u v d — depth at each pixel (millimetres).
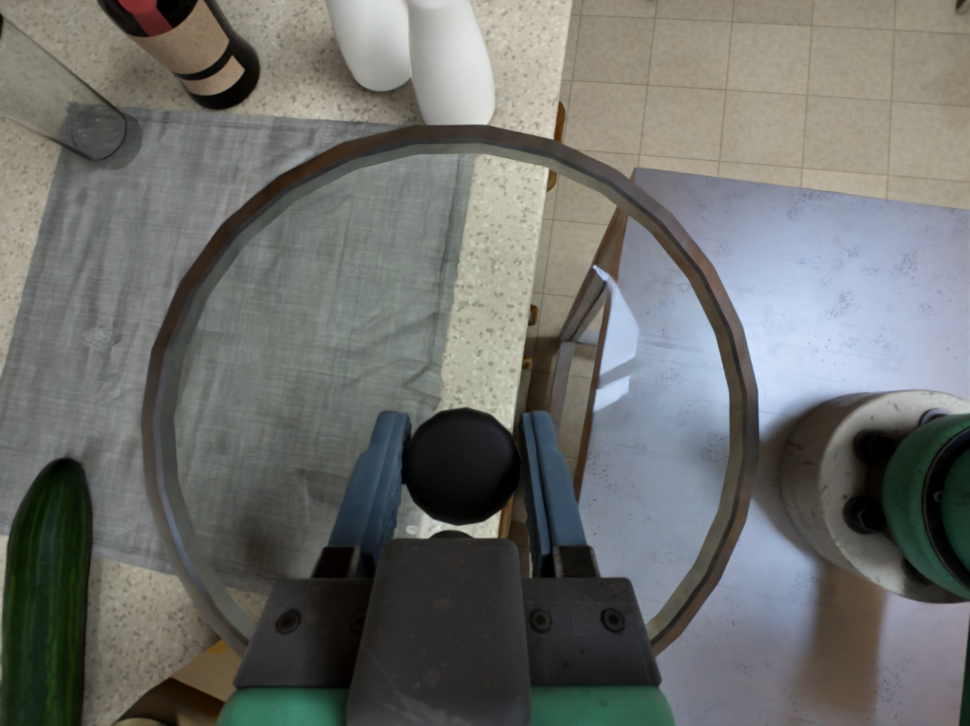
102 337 297
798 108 1186
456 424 132
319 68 309
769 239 348
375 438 135
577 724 66
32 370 304
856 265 339
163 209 307
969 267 330
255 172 302
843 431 285
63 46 336
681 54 1240
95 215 313
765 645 315
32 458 295
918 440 243
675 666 320
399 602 66
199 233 302
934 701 300
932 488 226
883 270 336
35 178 324
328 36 311
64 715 251
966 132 1132
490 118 282
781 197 351
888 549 274
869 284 336
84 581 268
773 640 315
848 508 277
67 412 296
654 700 69
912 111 1153
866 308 335
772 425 332
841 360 332
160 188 309
